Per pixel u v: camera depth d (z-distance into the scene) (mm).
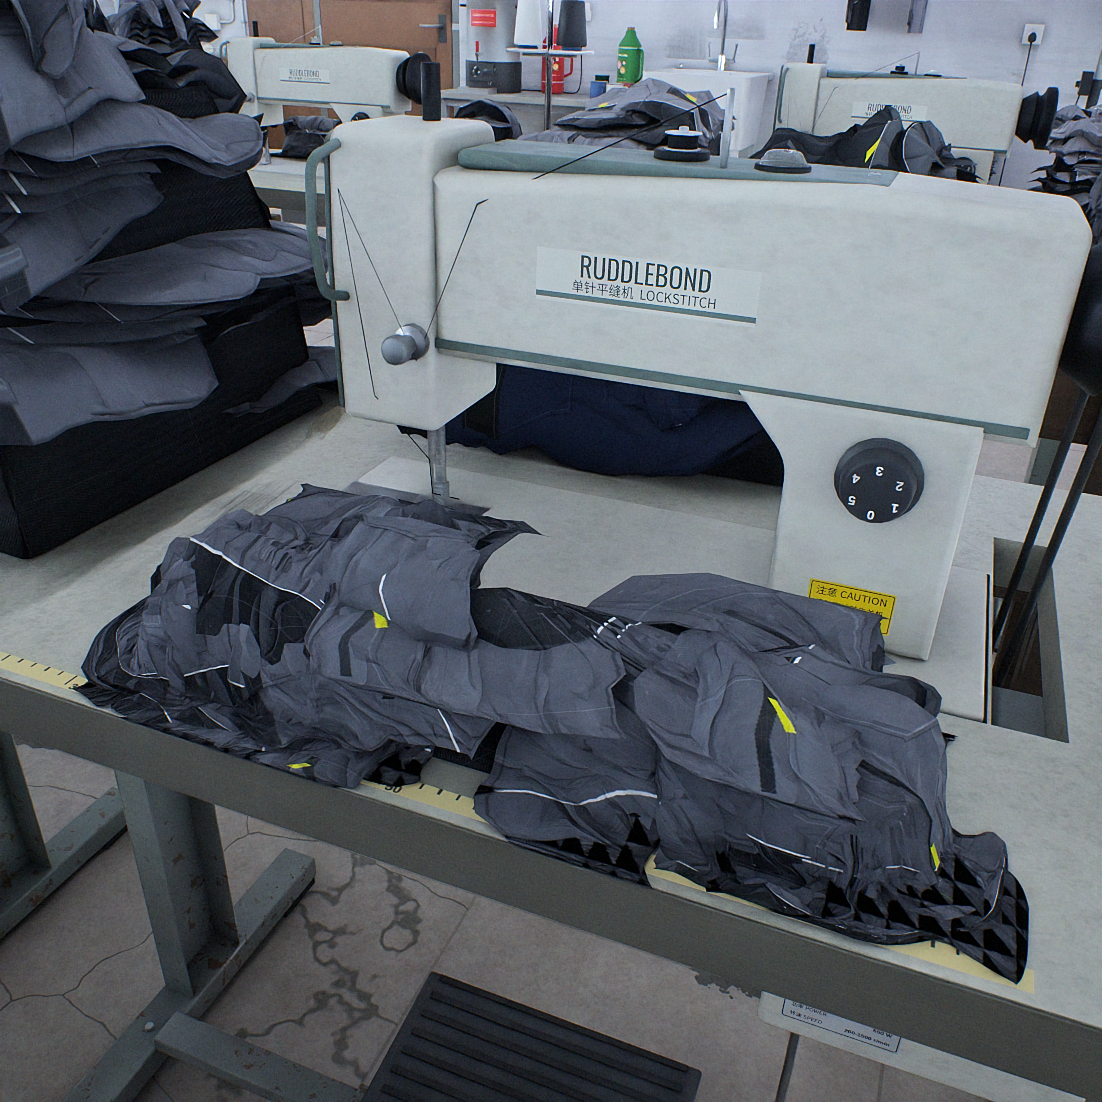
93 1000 1214
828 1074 1160
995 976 397
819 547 579
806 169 526
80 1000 1213
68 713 539
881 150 1626
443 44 5872
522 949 1304
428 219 583
